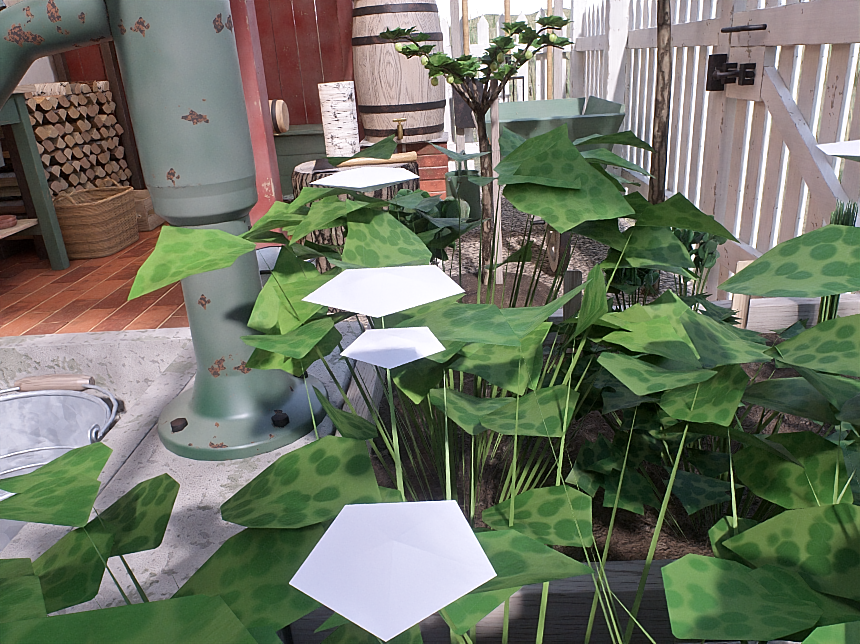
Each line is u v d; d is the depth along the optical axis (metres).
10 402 0.768
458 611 0.217
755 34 1.538
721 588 0.223
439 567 0.066
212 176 0.535
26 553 0.485
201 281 0.573
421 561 0.067
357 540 0.070
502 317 0.191
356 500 0.204
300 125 3.929
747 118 1.679
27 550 0.488
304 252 0.574
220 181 0.539
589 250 2.748
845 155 0.118
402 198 0.483
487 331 0.184
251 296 0.596
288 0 3.769
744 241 1.719
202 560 0.467
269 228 0.413
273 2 3.774
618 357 0.310
